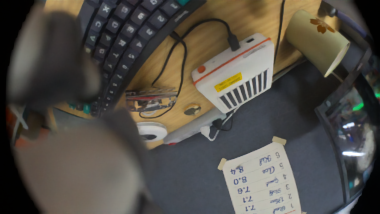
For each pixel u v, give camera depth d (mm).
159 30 105
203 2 86
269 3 101
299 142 208
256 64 151
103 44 90
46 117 727
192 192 350
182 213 329
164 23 100
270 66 163
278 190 189
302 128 213
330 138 91
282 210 148
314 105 202
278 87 294
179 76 200
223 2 103
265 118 297
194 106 280
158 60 159
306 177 154
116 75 124
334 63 97
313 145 175
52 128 970
